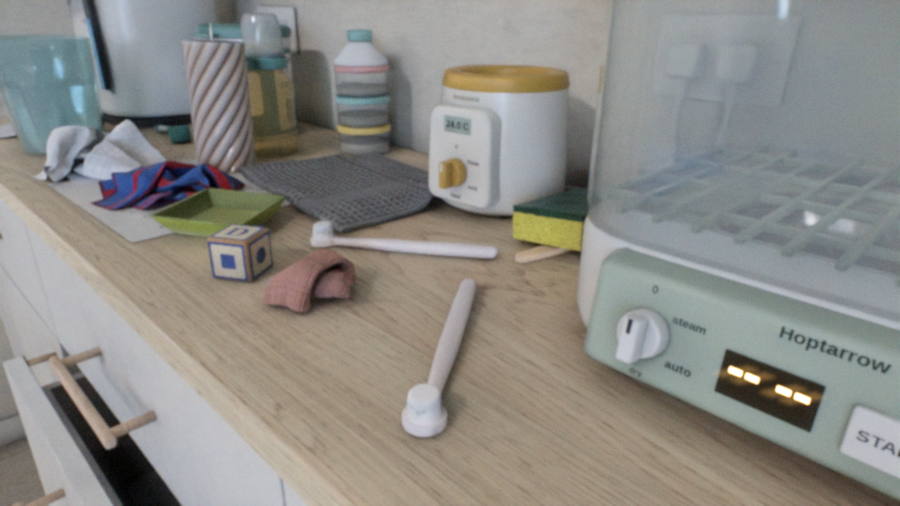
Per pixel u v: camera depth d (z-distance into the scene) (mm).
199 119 697
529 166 550
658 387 300
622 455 276
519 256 481
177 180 614
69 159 674
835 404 246
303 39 1002
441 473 265
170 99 978
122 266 469
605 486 259
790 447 260
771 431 264
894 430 230
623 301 307
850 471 245
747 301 268
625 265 306
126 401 525
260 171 683
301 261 404
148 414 458
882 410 235
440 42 781
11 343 1126
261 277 452
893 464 231
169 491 730
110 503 485
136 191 606
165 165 624
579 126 665
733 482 262
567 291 434
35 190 652
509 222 572
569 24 640
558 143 562
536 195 565
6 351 1460
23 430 1529
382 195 617
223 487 381
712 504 250
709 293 278
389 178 680
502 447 280
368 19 871
